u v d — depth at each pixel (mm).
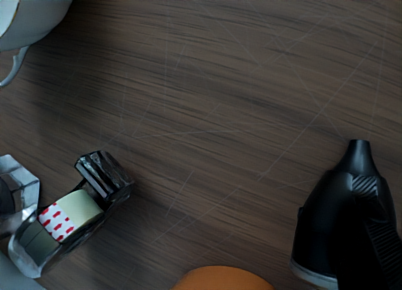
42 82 185
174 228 173
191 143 154
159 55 148
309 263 100
